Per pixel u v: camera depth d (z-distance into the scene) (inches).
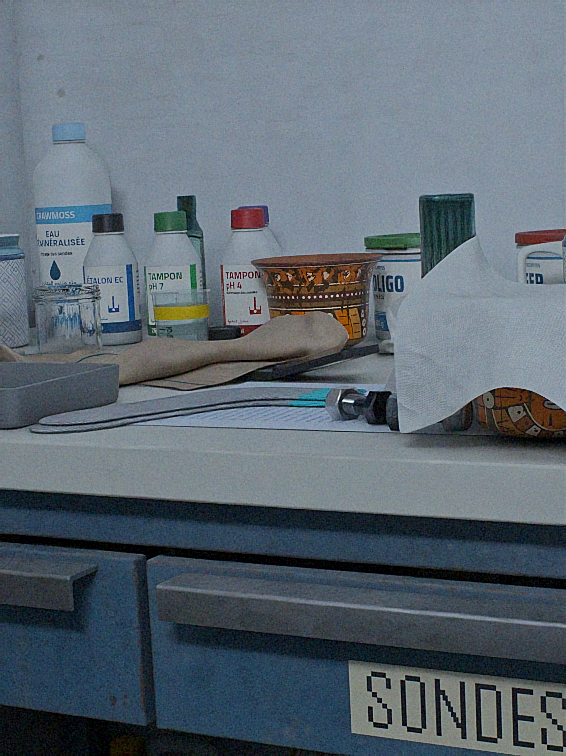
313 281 56.81
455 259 39.96
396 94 66.01
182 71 70.70
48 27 73.76
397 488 36.97
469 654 37.22
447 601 36.80
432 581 37.73
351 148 67.33
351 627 37.08
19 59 74.79
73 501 42.97
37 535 43.75
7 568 42.02
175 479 39.87
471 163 64.88
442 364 36.84
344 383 50.02
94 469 41.02
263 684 40.06
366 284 58.00
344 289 57.14
